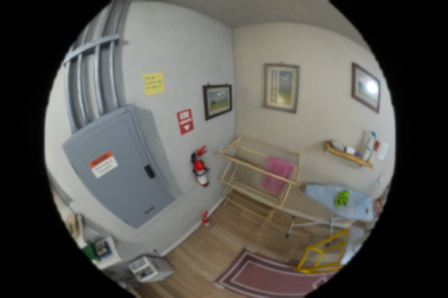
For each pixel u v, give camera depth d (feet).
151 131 1.571
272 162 2.630
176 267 1.867
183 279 1.371
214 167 3.533
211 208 4.327
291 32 1.292
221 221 4.052
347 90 1.053
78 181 0.461
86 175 0.506
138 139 1.131
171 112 1.791
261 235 3.203
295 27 1.118
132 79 1.032
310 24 0.757
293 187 3.267
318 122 2.011
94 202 0.683
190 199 2.922
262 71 2.415
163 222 2.160
